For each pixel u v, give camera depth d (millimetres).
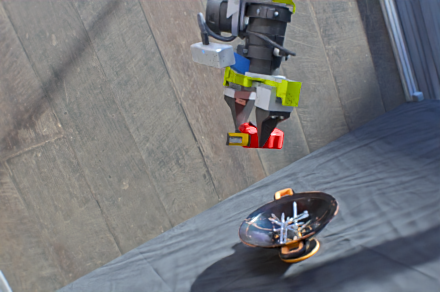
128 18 992
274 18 719
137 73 1011
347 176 1006
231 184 1121
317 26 1162
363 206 873
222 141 1101
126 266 985
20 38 919
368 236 781
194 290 816
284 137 1161
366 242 768
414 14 2740
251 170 1137
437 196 817
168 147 1054
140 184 1039
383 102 1262
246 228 821
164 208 1066
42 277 983
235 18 732
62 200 981
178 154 1064
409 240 734
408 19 2729
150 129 1034
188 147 1071
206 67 1067
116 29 985
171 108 1047
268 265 806
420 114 1174
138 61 1009
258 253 852
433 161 934
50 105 953
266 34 732
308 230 778
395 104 1278
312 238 753
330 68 1189
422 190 852
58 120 961
